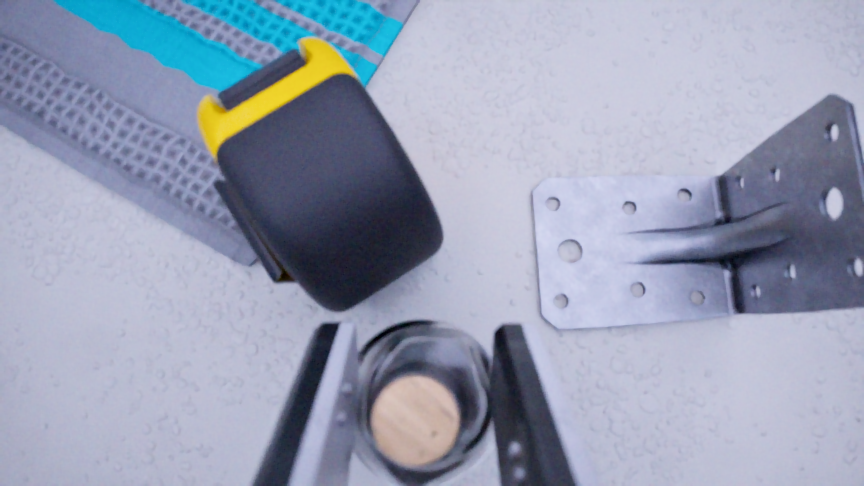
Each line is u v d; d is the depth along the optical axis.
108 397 0.202
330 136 0.139
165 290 0.209
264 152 0.139
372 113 0.142
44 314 0.208
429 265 0.208
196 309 0.207
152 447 0.199
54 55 0.224
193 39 0.224
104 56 0.223
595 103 0.218
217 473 0.197
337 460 0.098
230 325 0.206
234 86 0.151
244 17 0.225
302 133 0.139
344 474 0.107
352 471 0.196
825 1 0.224
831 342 0.200
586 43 0.223
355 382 0.124
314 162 0.139
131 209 0.215
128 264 0.211
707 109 0.217
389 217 0.145
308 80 0.143
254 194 0.138
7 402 0.203
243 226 0.157
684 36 0.222
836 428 0.195
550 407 0.094
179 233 0.213
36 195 0.217
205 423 0.200
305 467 0.080
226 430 0.199
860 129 0.214
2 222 0.215
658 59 0.221
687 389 0.198
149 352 0.205
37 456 0.199
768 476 0.192
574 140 0.216
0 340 0.207
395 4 0.224
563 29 0.224
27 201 0.216
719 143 0.214
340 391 0.102
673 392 0.198
